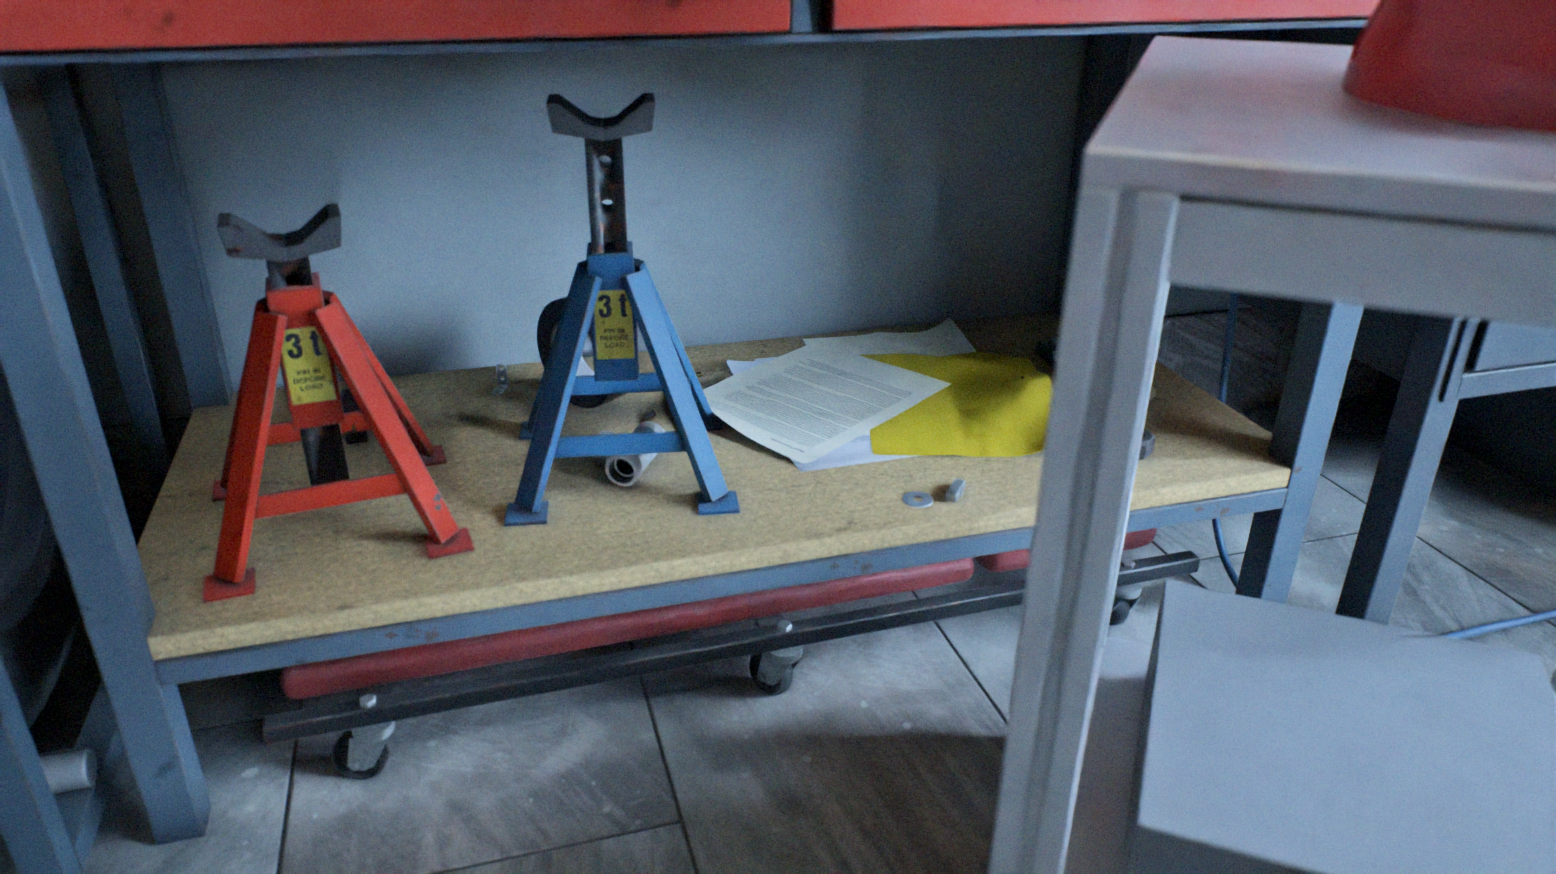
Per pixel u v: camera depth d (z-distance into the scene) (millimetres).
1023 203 1526
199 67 1178
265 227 1265
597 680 1062
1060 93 1471
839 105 1393
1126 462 505
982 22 848
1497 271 421
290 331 948
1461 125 504
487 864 954
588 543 1017
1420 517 1179
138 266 1245
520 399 1301
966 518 1066
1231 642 832
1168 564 1228
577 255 1381
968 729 1111
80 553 836
